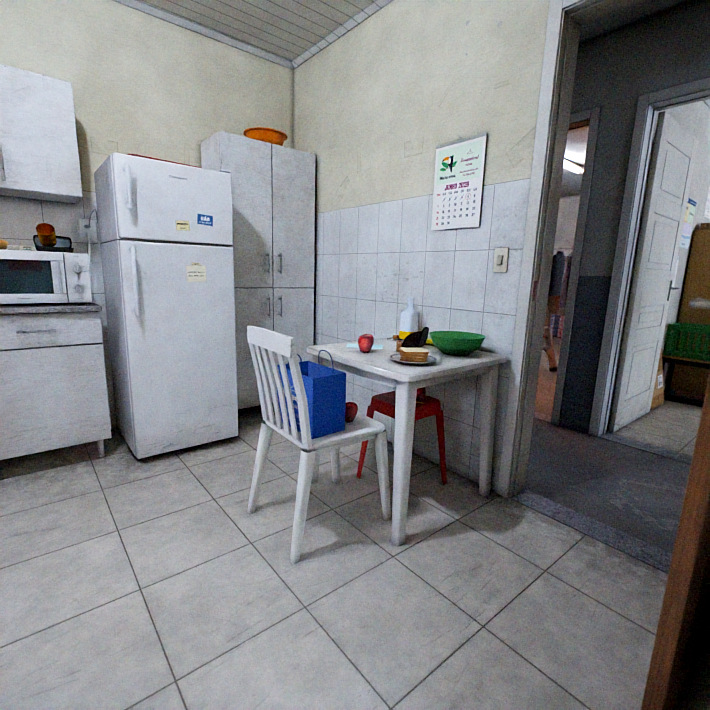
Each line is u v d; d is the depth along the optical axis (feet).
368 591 4.586
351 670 3.668
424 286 7.552
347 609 4.332
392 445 8.231
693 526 2.566
